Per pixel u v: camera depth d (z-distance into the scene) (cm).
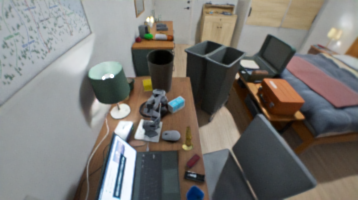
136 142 79.1
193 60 147.8
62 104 55.0
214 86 145.7
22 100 37.4
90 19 73.7
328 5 245.6
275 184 63.6
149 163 68.4
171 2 319.5
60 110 53.8
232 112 195.0
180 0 316.4
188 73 164.7
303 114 131.1
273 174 65.3
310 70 168.8
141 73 180.0
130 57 156.4
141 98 108.0
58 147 51.7
